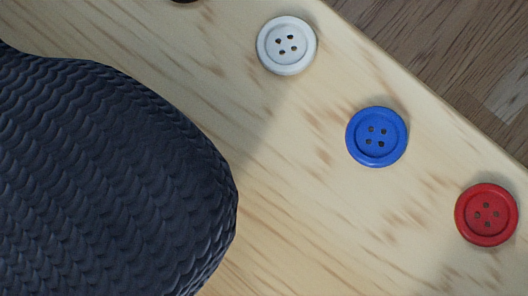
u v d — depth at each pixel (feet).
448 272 1.375
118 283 1.230
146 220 1.244
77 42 1.473
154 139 1.281
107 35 1.473
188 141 1.288
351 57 1.443
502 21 4.250
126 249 1.235
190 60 1.457
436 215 1.391
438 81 4.218
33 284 1.227
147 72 1.458
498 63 4.217
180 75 1.454
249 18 1.464
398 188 1.402
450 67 4.226
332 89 1.435
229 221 1.267
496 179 1.396
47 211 1.245
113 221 1.242
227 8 1.469
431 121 1.417
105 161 1.266
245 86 1.444
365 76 1.436
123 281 1.230
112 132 1.279
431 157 1.407
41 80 1.321
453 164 1.404
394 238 1.389
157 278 1.233
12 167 1.266
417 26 4.270
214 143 1.431
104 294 1.227
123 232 1.238
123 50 1.467
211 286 1.392
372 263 1.384
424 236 1.387
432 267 1.378
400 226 1.392
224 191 1.269
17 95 1.315
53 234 1.236
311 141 1.423
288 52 1.442
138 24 1.473
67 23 1.480
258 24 1.461
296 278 1.387
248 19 1.463
